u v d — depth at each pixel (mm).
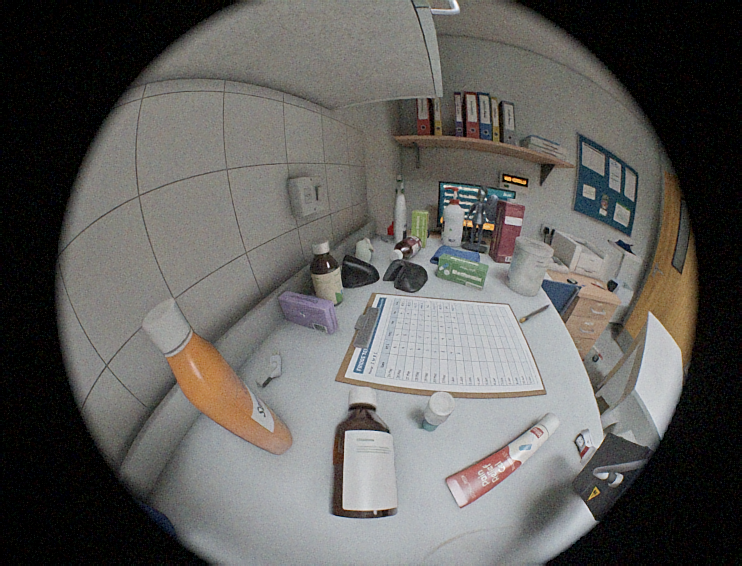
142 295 116
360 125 562
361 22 66
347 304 397
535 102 580
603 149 450
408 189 1327
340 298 391
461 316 339
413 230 639
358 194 669
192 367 80
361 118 565
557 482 70
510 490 92
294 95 256
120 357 73
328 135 416
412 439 172
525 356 241
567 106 442
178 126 92
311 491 117
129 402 67
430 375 241
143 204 95
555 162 650
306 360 275
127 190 64
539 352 245
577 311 690
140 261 109
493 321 319
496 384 212
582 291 633
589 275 744
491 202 524
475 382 221
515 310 345
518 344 264
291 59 125
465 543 52
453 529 72
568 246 807
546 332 279
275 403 208
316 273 343
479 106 650
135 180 70
